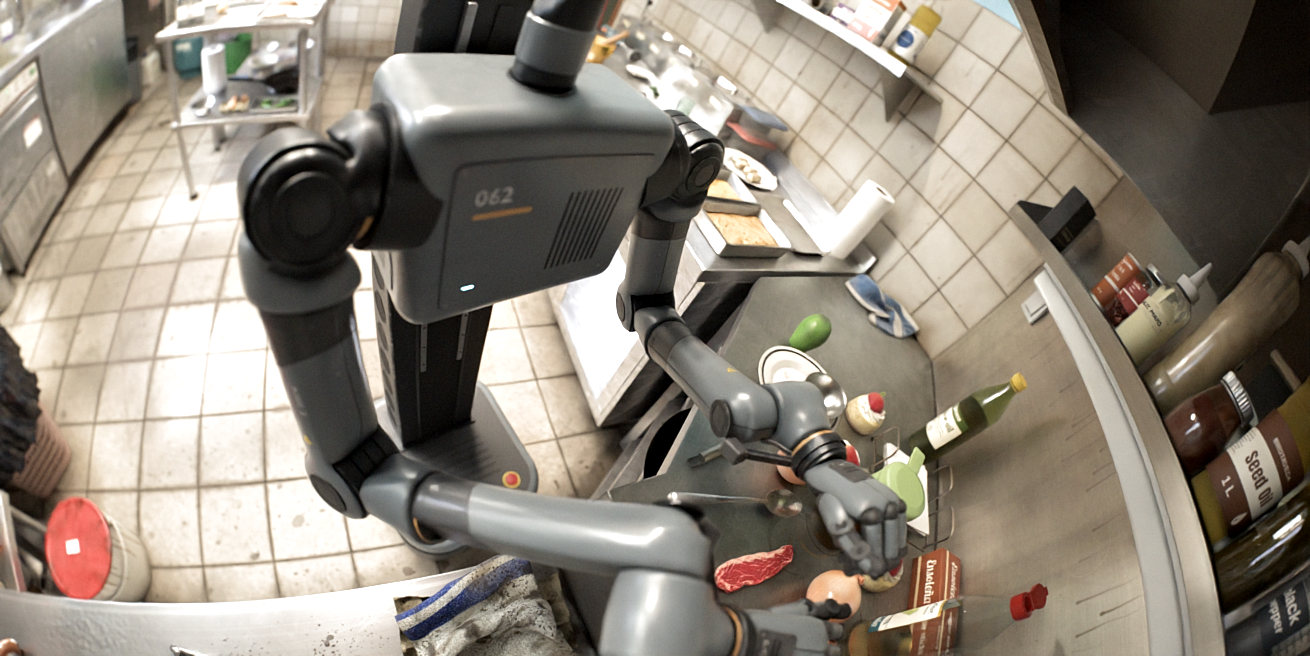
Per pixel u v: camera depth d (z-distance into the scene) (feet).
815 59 4.317
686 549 0.924
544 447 4.815
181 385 3.153
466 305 1.443
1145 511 0.753
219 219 4.516
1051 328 2.259
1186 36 0.556
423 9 1.066
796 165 4.812
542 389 5.286
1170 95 0.925
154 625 0.976
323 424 1.055
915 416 2.959
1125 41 1.057
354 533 3.349
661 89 5.302
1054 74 1.200
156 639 0.935
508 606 1.964
